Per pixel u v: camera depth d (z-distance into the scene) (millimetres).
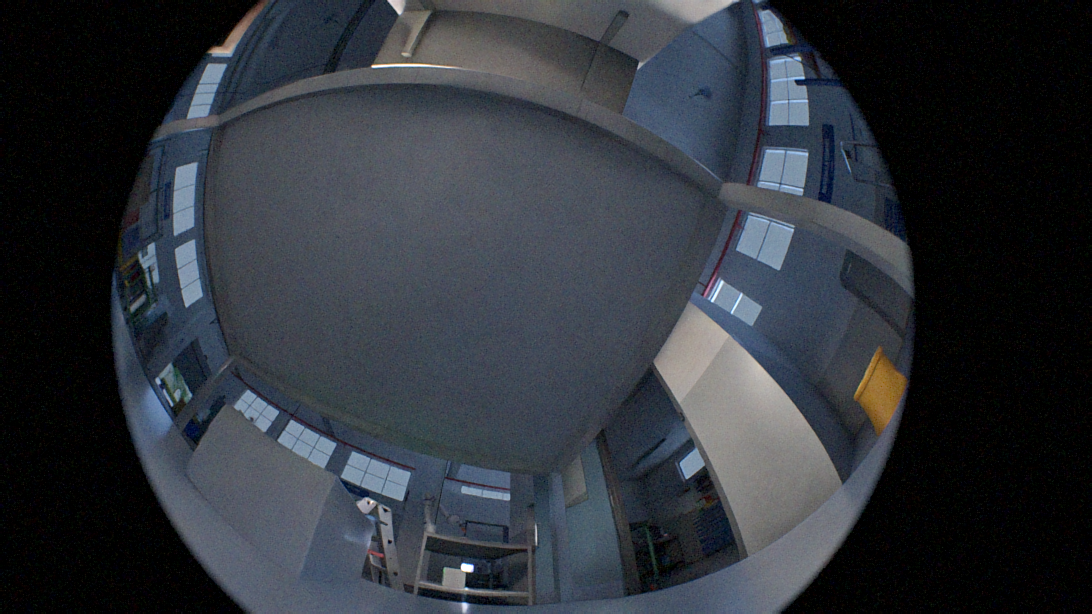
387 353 716
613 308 633
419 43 378
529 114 422
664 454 4441
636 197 499
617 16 226
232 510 88
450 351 704
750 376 960
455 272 595
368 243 557
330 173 462
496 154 467
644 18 204
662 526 3618
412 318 656
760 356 1134
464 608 286
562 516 765
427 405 820
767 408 770
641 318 646
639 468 4676
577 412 824
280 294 623
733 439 919
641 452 4291
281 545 107
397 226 540
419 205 518
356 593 151
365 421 888
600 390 773
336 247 558
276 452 219
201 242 4248
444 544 2294
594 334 671
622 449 4172
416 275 598
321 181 469
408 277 601
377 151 450
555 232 547
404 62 408
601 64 416
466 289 615
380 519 1112
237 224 485
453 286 612
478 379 752
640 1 151
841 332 1325
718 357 1257
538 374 739
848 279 1084
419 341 691
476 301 630
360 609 88
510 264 584
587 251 565
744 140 3581
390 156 459
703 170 406
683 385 1504
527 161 474
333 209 509
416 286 612
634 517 4002
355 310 647
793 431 547
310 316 661
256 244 532
